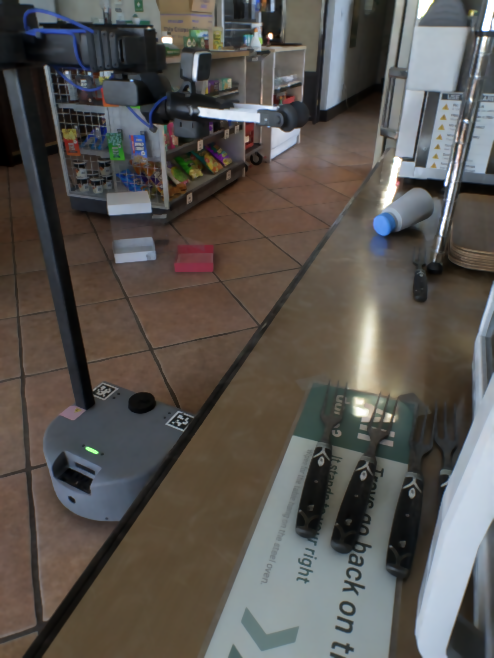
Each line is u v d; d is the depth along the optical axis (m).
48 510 1.228
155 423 1.269
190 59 0.772
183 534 0.353
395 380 0.512
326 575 0.327
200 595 0.315
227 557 0.338
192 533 0.354
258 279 2.377
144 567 0.331
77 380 1.263
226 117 0.771
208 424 0.451
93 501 1.139
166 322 2.020
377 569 0.331
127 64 0.746
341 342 0.573
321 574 0.327
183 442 0.433
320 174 4.123
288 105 0.735
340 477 0.399
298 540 0.349
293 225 3.039
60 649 0.287
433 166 1.118
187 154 3.486
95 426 1.257
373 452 0.414
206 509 0.372
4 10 0.829
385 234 0.864
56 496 1.265
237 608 0.308
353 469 0.406
